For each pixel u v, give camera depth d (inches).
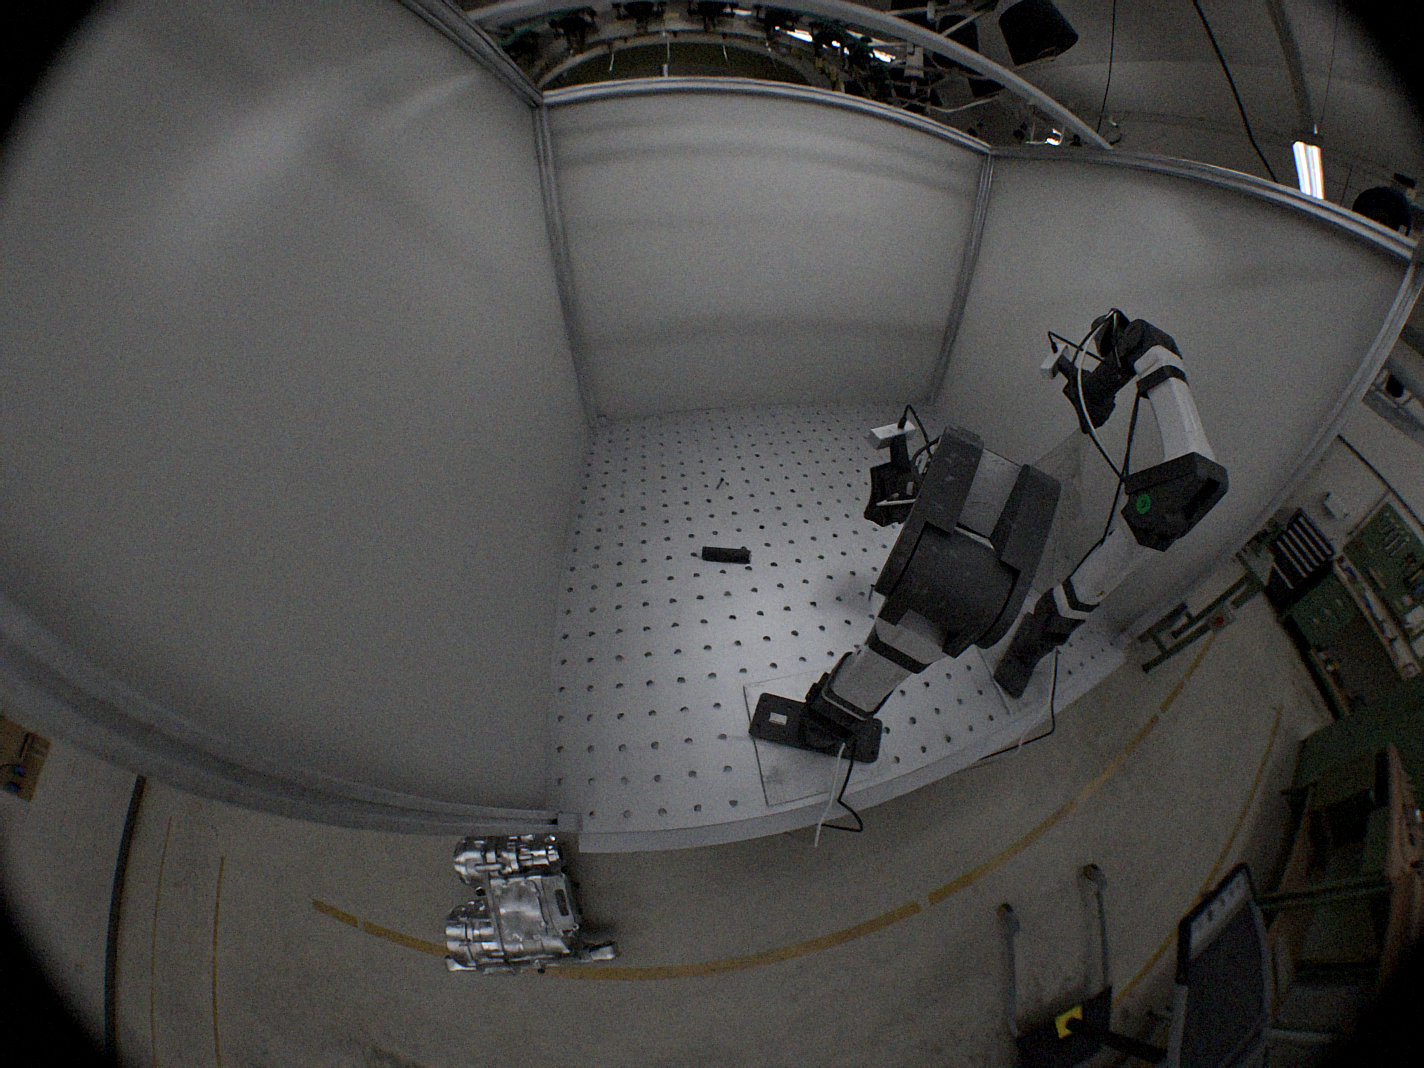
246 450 3.77
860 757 16.83
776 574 27.02
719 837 14.83
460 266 12.69
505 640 16.52
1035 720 16.74
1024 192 20.11
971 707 18.64
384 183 6.17
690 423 42.18
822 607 24.90
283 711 3.90
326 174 3.74
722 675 21.62
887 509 21.62
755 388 43.42
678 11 38.66
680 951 26.14
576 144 20.17
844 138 22.07
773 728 18.42
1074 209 15.97
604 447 39.17
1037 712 17.48
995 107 102.21
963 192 25.38
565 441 31.90
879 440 19.51
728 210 27.51
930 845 33.87
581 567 27.58
